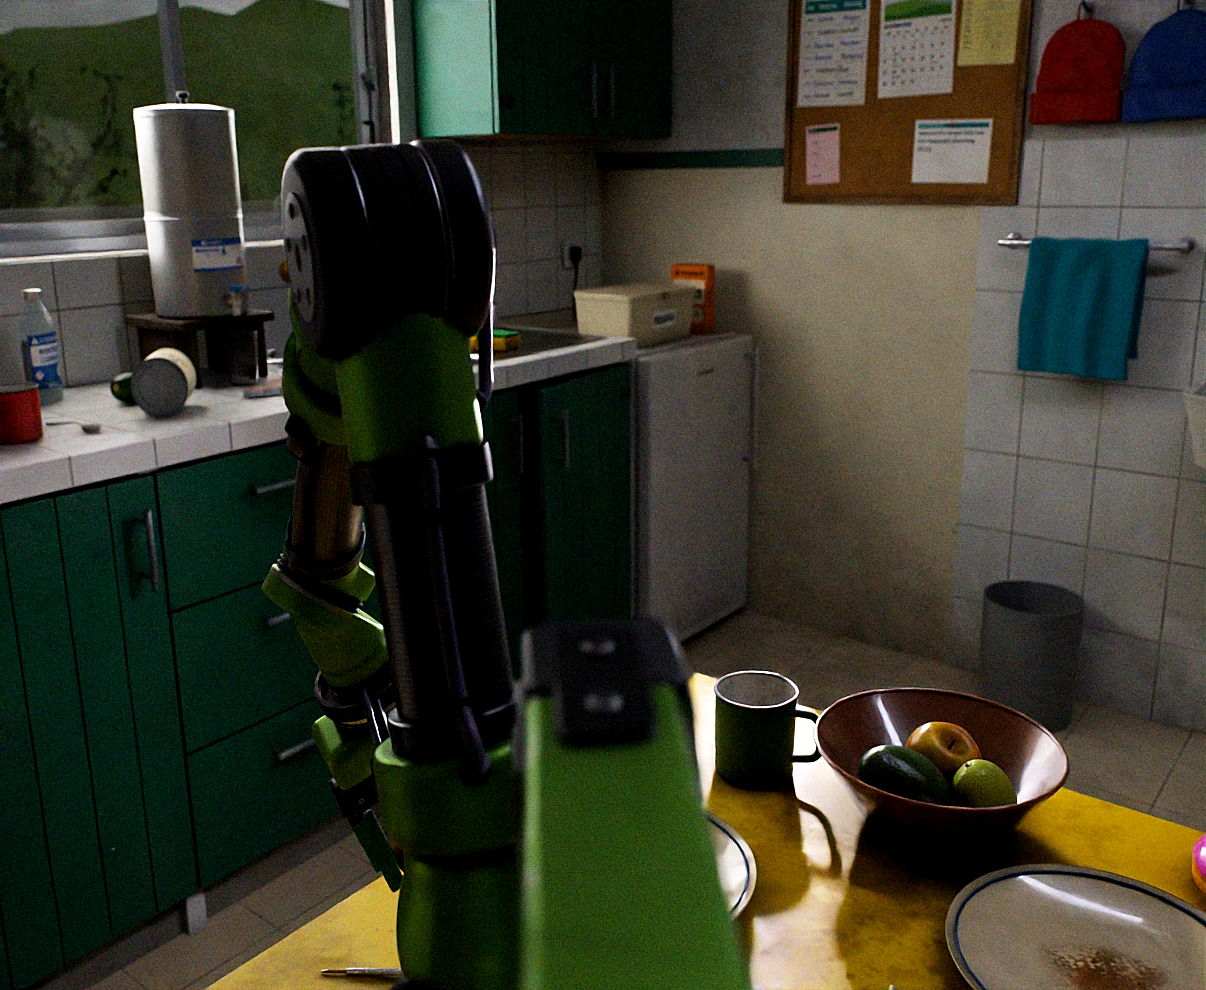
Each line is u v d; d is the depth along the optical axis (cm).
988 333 299.3
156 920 209.9
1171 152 263.8
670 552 321.5
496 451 260.7
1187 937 87.3
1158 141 265.0
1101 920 90.5
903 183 305.6
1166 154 264.5
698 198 349.3
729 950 13.6
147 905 203.3
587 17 307.9
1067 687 284.1
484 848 43.4
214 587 205.1
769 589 360.9
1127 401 280.6
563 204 356.8
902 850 101.3
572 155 356.9
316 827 238.2
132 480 189.3
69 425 200.7
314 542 63.6
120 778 195.3
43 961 188.7
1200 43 252.2
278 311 277.2
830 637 346.9
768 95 327.4
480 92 288.1
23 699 179.6
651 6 329.7
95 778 191.6
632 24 323.8
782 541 354.2
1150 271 271.5
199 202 228.3
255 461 208.3
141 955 208.4
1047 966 85.5
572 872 15.2
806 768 115.4
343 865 235.5
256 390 222.2
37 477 175.4
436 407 43.1
